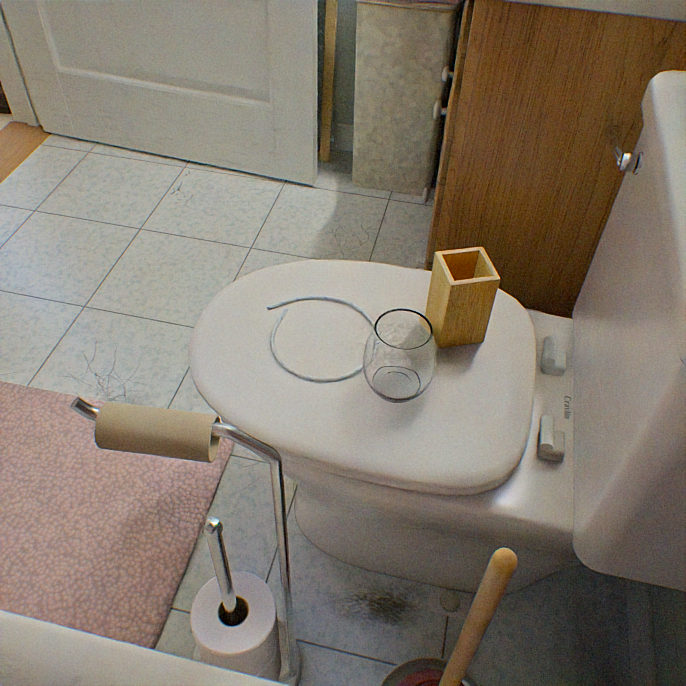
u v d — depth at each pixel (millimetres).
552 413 903
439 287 871
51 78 1933
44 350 1484
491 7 906
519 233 1148
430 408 843
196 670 667
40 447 1303
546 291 1223
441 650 1073
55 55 1881
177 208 1851
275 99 1766
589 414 814
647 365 629
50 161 1991
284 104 1768
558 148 1025
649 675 981
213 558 757
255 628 873
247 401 846
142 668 667
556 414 902
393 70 1672
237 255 1721
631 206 801
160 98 1870
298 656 1048
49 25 1824
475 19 921
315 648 1070
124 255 1710
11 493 1234
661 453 598
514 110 999
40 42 1859
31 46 1877
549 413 902
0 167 1954
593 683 1045
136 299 1602
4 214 1812
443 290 857
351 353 902
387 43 1627
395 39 1616
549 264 1180
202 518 1210
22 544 1167
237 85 1775
